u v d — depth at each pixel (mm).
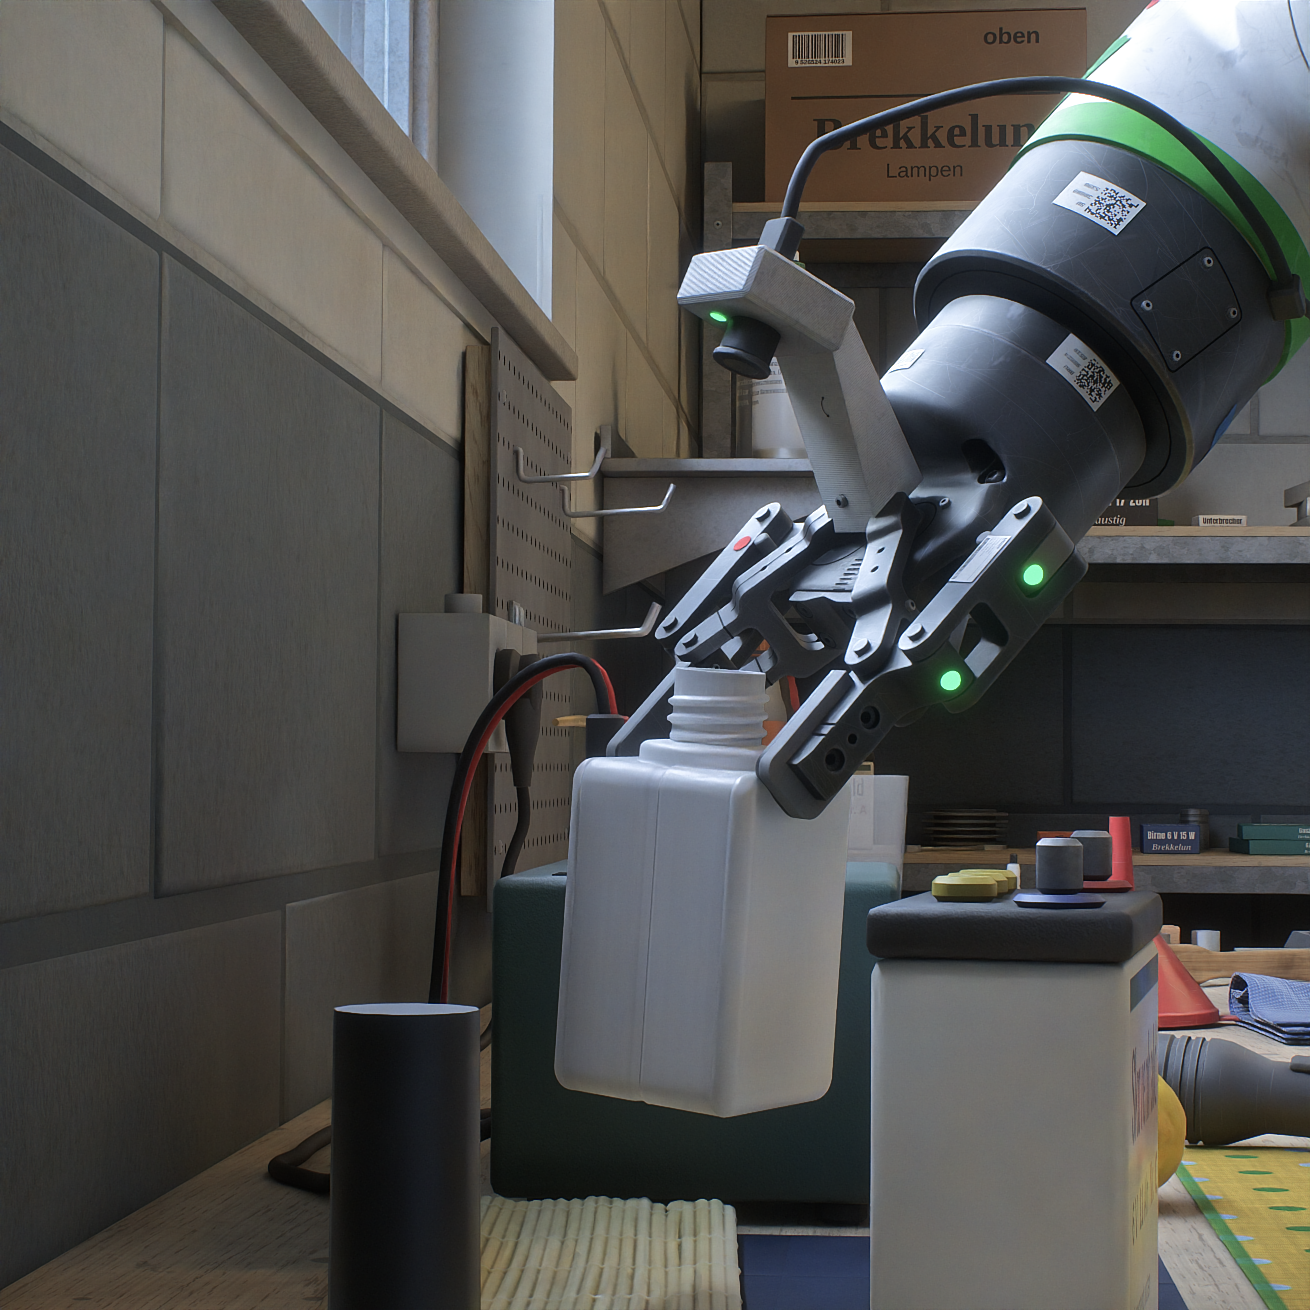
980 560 845
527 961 1075
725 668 921
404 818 1732
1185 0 951
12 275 959
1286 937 4205
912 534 882
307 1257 995
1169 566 4214
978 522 872
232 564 1278
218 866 1253
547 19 2425
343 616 1540
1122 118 922
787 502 2852
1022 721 4244
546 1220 1008
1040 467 887
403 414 1732
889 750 4257
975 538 871
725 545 2855
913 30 3927
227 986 1276
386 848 1671
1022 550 845
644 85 3357
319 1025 1477
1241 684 4223
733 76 4312
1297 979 2308
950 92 887
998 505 877
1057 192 913
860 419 884
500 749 1742
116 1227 1056
